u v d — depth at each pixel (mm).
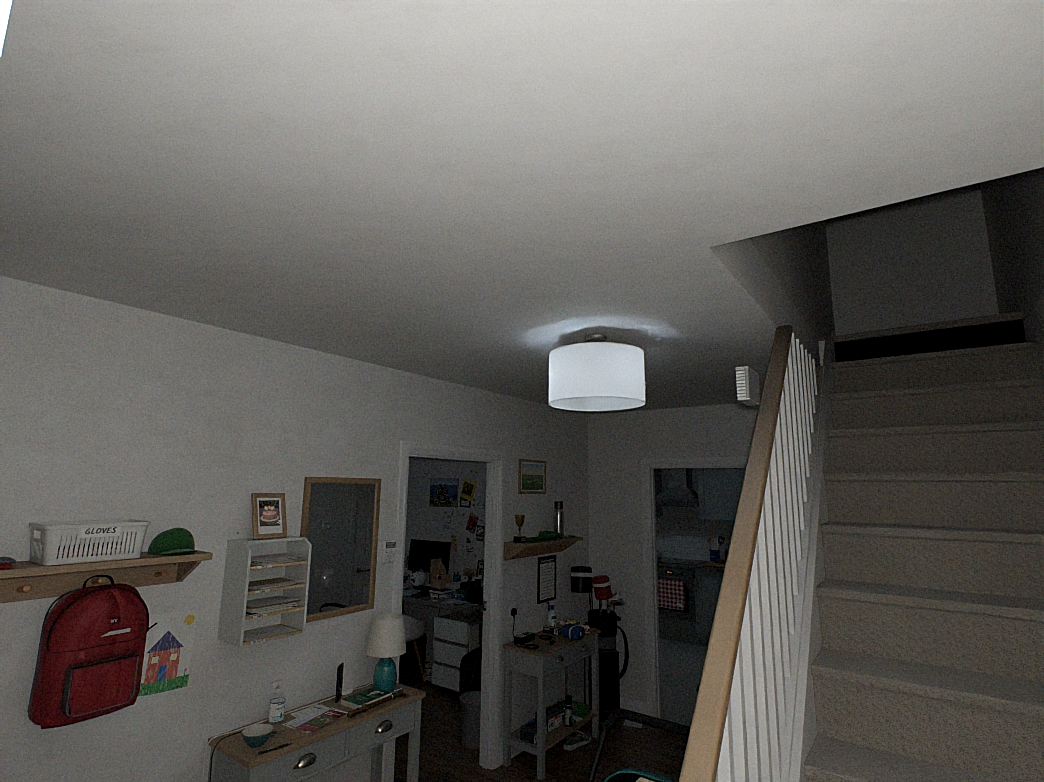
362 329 2396
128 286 1910
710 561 6803
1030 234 2585
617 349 2243
